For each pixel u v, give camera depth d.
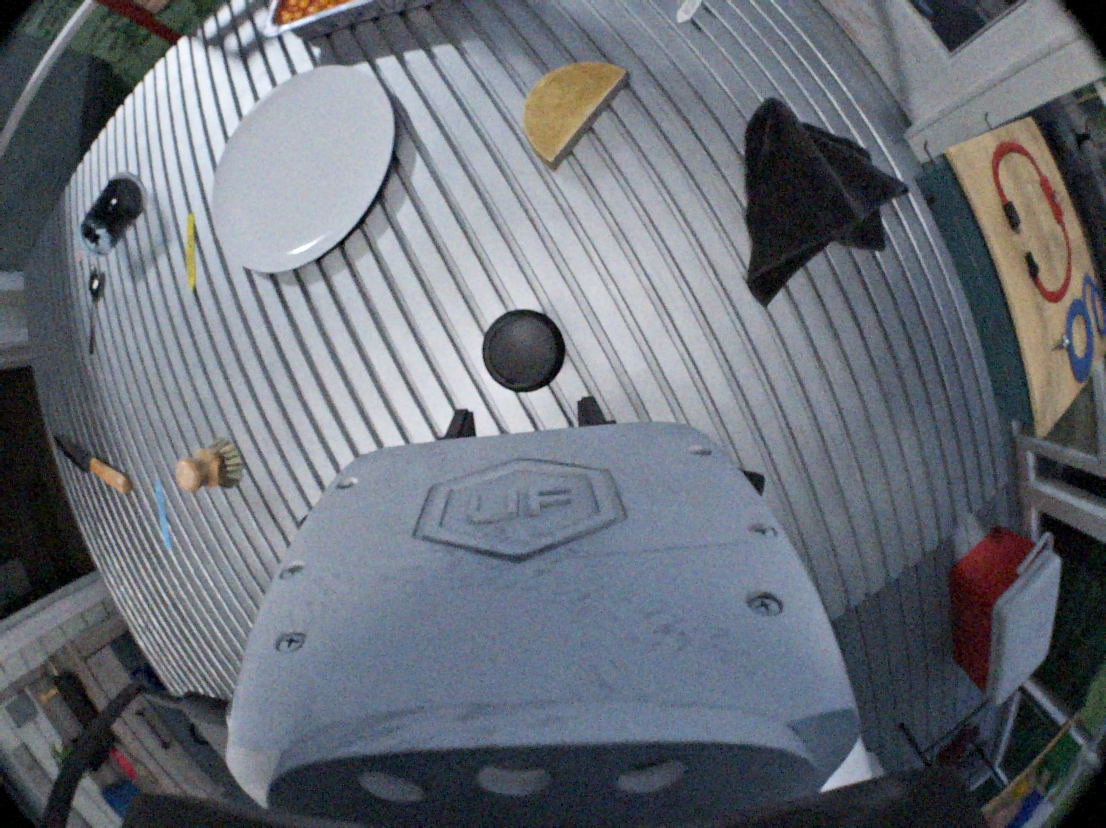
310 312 0.497
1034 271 0.461
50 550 1.605
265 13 0.447
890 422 0.463
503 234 0.479
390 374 0.497
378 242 0.480
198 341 0.517
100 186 0.516
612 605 0.061
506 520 0.087
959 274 0.617
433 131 0.458
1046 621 0.760
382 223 0.477
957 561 1.145
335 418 0.512
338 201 0.470
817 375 0.455
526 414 0.490
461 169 0.462
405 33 0.442
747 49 0.410
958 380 0.445
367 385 0.501
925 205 0.411
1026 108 0.444
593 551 0.073
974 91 0.590
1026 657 0.781
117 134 0.494
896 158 0.407
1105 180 0.758
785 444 0.467
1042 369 0.490
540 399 0.485
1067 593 1.232
